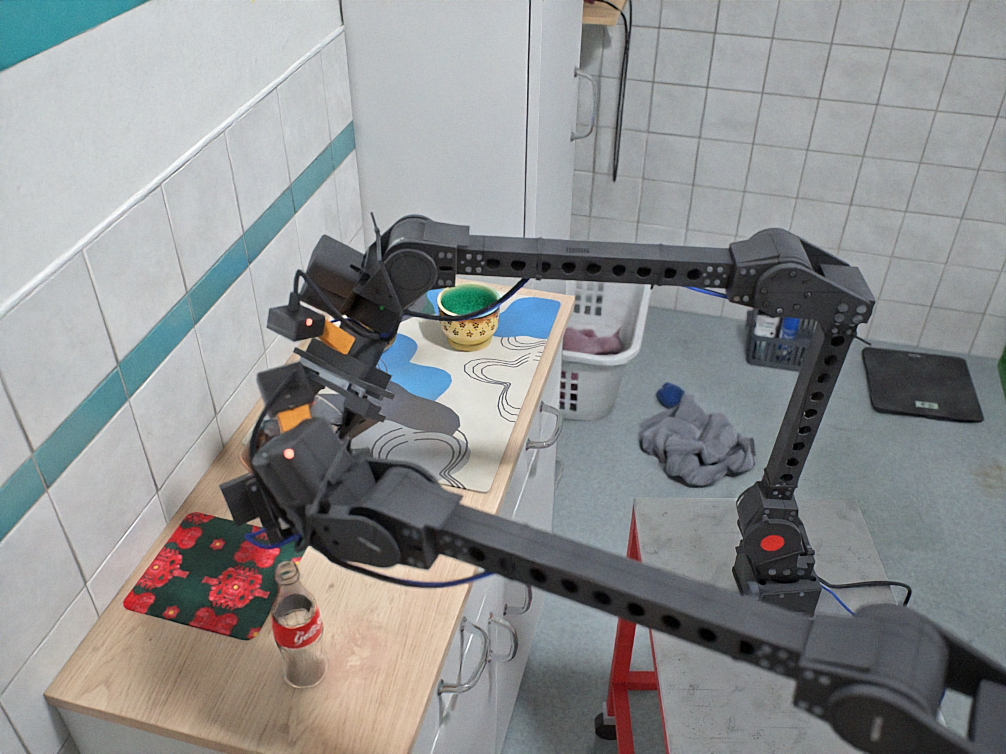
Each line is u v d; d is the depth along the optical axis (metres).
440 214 1.650
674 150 2.764
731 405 2.715
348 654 1.060
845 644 0.626
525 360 1.481
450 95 1.510
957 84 2.452
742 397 2.743
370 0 1.451
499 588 1.462
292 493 0.809
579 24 1.711
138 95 1.020
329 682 1.032
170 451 1.193
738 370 2.843
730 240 2.891
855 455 2.552
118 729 1.041
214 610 1.105
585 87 2.721
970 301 2.803
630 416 2.675
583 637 2.087
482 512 0.768
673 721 1.191
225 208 1.226
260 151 1.292
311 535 0.812
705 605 0.677
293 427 0.865
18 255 0.883
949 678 0.657
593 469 2.505
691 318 3.057
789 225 2.810
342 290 1.015
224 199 1.220
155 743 1.037
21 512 0.939
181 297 1.160
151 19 1.020
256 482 0.902
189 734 0.984
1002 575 2.229
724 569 1.384
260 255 1.344
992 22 2.345
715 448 2.467
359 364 1.021
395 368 1.464
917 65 2.450
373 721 0.995
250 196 1.286
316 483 0.794
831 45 2.478
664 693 1.222
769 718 1.195
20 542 0.944
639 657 2.047
